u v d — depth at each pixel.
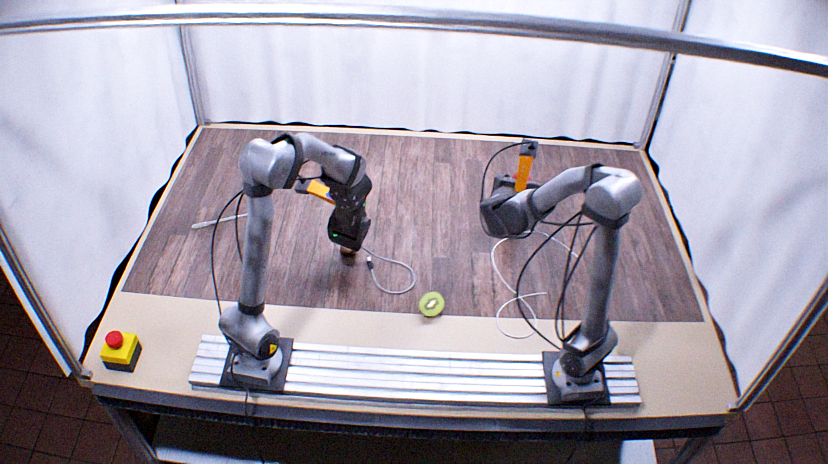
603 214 0.910
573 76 1.790
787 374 2.048
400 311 1.372
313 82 1.828
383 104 1.876
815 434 1.837
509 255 1.519
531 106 1.858
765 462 1.769
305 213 1.610
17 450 1.701
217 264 1.457
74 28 0.640
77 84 1.171
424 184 1.720
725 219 1.344
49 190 1.092
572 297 1.418
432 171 1.767
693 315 1.379
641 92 1.802
